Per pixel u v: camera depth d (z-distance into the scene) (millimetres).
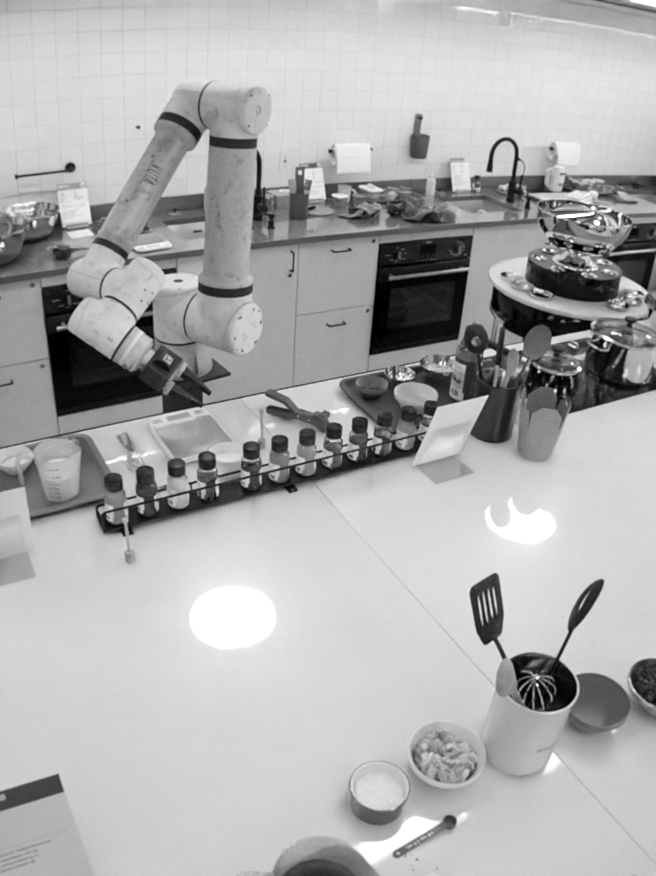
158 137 1907
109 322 1746
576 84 4697
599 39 4597
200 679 1264
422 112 4268
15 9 2977
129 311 1775
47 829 867
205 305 2111
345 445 1852
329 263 3719
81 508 1640
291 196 3745
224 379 3755
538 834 1036
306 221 3786
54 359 3246
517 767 1114
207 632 1359
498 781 1118
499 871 984
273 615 1408
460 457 1915
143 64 3393
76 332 1752
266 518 1657
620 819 1056
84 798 1043
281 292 3668
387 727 1202
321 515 1679
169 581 1466
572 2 3606
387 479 1813
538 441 1883
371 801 1051
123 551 1531
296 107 3889
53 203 3420
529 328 3141
